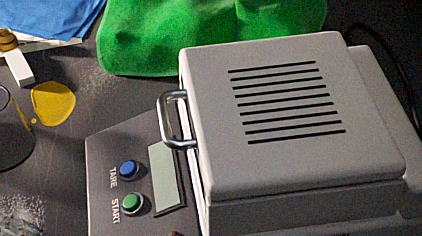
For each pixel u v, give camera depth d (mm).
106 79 894
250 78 661
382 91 688
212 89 652
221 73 669
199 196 653
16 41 941
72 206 741
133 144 738
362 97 639
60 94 874
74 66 914
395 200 610
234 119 621
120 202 690
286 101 637
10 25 975
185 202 655
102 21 891
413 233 642
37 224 724
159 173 691
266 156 587
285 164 580
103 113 846
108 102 861
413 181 603
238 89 651
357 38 945
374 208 614
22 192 757
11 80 896
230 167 578
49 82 891
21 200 749
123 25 874
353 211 613
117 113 846
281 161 582
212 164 581
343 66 672
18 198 751
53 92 877
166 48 857
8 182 768
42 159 792
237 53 691
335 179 576
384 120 619
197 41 841
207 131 610
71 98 868
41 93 876
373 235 635
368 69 714
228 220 594
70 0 1019
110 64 887
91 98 867
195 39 840
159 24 858
